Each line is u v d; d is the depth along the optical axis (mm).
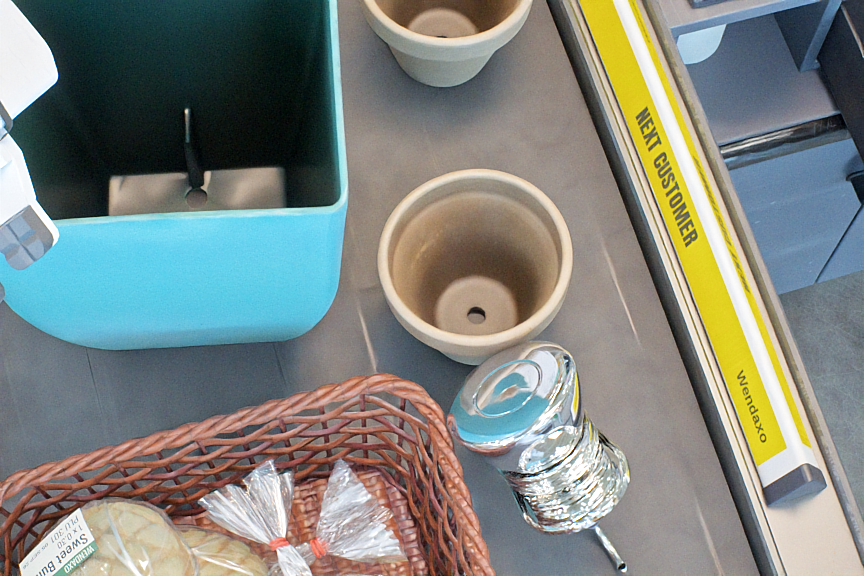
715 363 1047
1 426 1036
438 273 1055
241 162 1095
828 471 1021
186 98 1041
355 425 1040
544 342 950
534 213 1003
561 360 928
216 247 823
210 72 1020
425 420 1042
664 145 1070
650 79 1079
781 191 1590
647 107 1082
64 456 1030
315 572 998
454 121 1119
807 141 1332
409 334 1063
